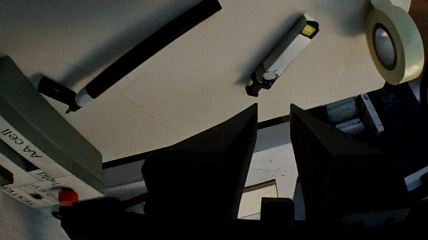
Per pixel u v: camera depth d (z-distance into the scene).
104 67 0.186
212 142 0.109
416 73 0.165
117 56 0.181
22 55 0.154
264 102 0.259
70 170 0.204
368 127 1.946
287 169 0.411
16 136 0.151
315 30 0.189
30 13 0.132
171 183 0.104
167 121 0.253
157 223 0.097
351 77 0.254
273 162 0.377
